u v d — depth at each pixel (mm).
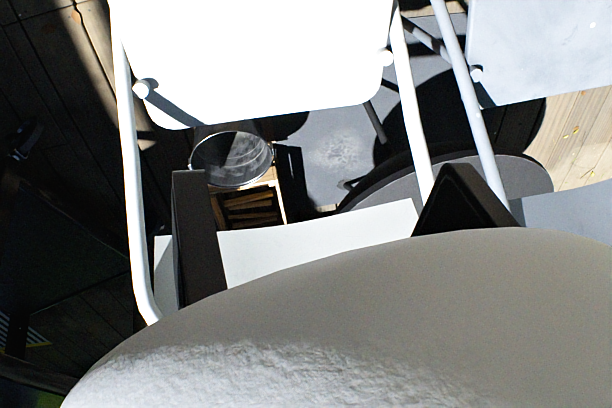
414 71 1245
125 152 577
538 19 622
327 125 1359
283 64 628
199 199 52
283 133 1355
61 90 1095
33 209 1143
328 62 637
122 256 1384
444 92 1324
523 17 616
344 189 1614
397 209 635
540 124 1514
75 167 1316
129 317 2139
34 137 1078
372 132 1413
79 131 1225
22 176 1070
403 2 1070
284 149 1409
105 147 1278
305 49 614
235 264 601
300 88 667
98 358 2502
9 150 1067
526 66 694
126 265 1427
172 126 681
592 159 1740
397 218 626
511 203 688
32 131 1077
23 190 1071
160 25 546
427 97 1330
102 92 1128
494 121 1466
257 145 1216
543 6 604
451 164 67
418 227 76
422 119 1401
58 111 1144
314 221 643
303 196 1608
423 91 1309
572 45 669
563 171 1772
